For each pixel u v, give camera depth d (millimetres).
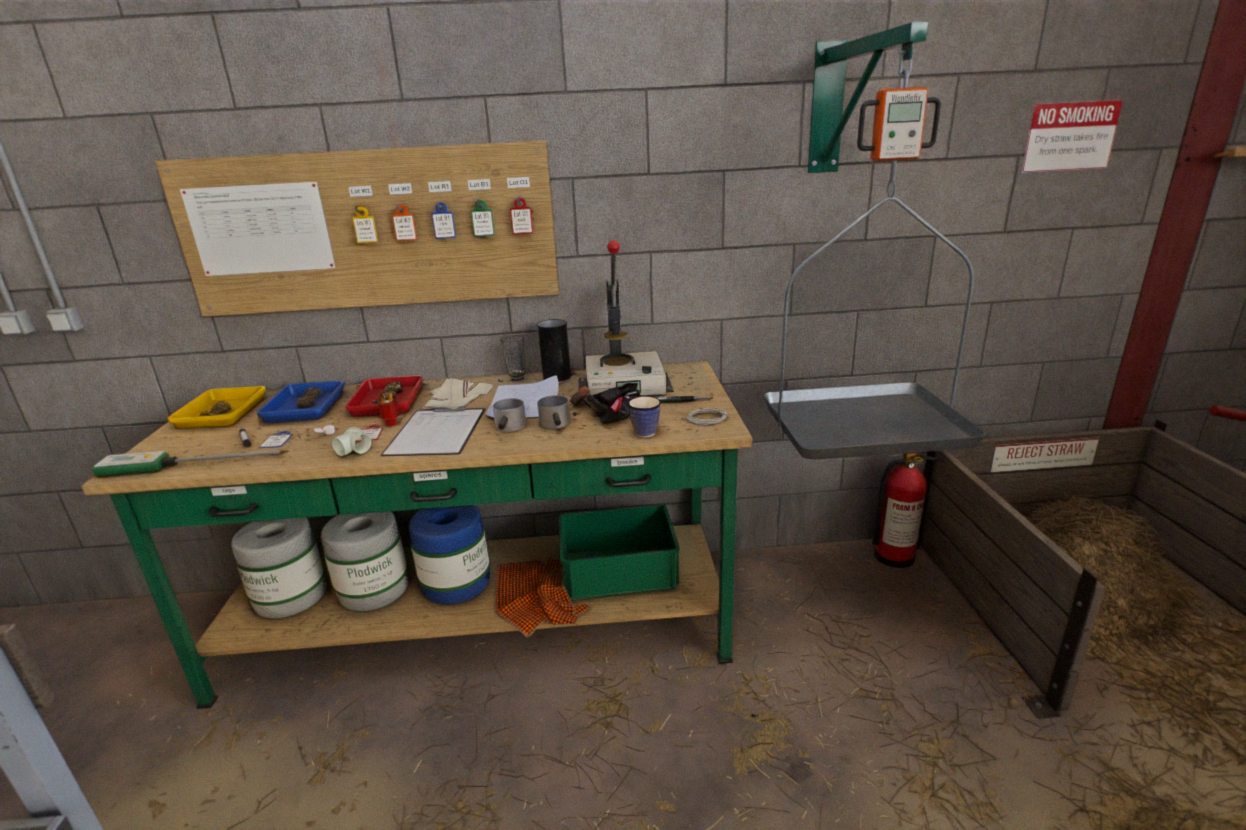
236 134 2023
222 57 1939
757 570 2647
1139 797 1702
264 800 1818
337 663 2277
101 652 2385
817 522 2753
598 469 1879
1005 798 1725
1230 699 1970
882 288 2363
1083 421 2645
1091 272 2393
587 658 2251
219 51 1932
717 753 1889
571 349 2375
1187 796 1703
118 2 1867
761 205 2218
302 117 2017
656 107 2074
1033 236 2325
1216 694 1992
